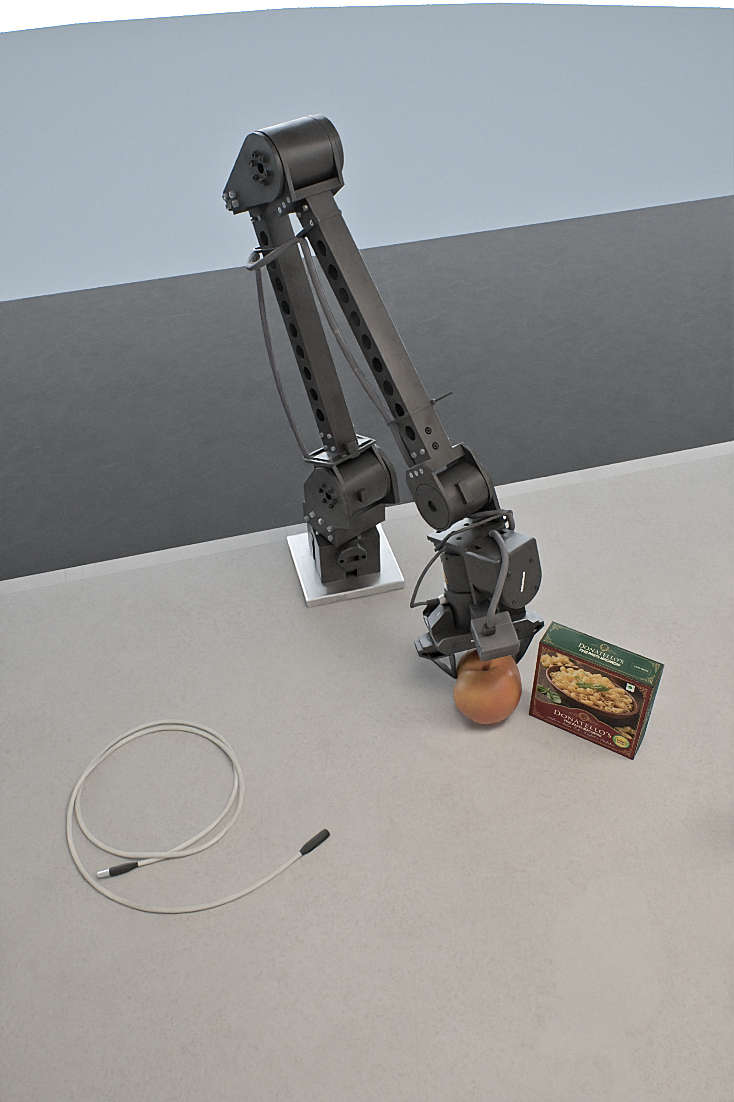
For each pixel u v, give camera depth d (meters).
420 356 3.130
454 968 0.901
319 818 1.026
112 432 2.850
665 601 1.256
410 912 0.944
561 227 3.855
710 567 1.302
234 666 1.192
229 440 2.802
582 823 1.013
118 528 2.515
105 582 1.313
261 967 0.907
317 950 0.918
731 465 1.471
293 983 0.895
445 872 0.975
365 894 0.959
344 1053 0.847
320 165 0.974
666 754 1.075
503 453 2.716
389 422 1.022
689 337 3.173
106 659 1.206
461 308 3.368
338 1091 0.824
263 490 2.619
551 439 2.761
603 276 3.522
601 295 3.411
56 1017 0.877
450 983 0.891
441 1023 0.864
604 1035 0.852
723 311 3.299
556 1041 0.850
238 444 2.785
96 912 0.953
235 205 1.036
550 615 1.243
